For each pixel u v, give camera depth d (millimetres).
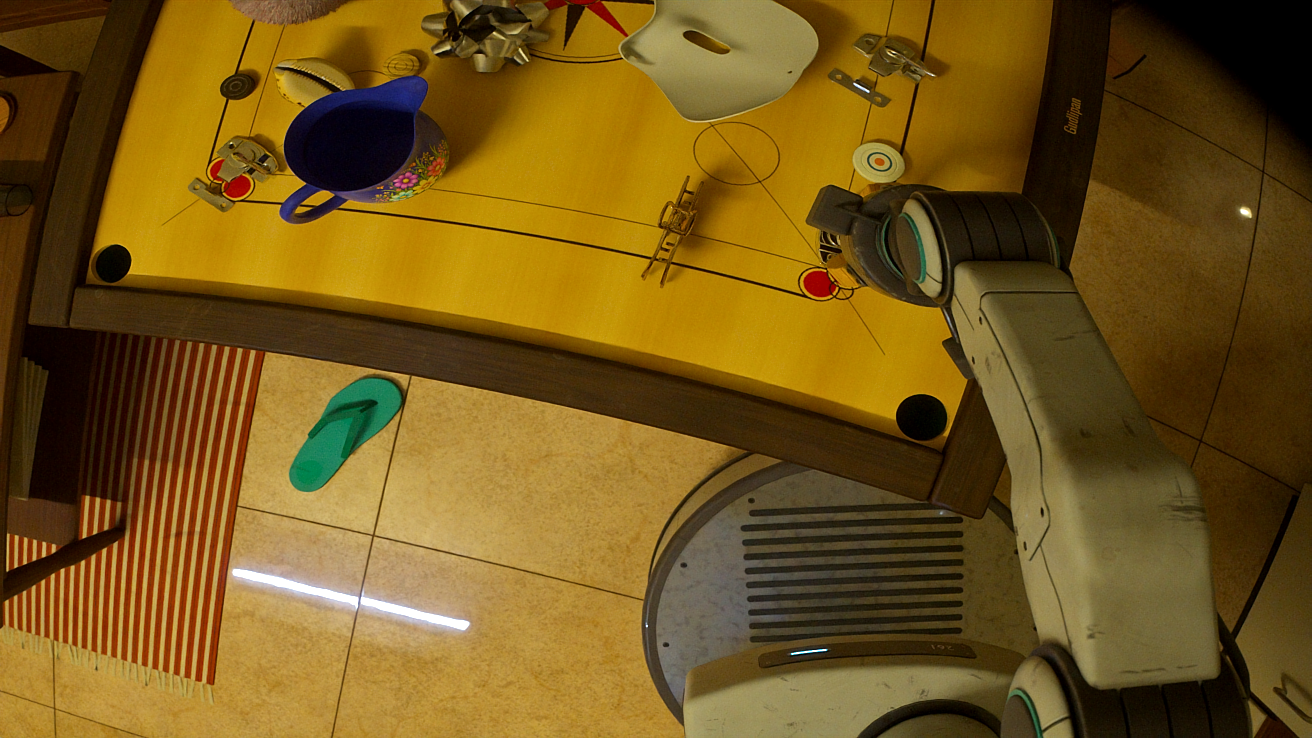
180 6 572
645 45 532
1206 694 241
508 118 595
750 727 741
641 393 673
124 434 1516
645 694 1553
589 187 614
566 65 561
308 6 508
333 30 572
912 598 1124
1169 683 248
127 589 1673
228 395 1443
